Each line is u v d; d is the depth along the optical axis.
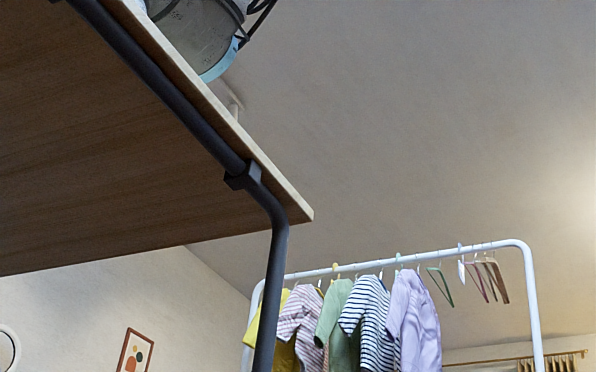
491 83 3.161
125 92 0.686
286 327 1.987
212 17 0.820
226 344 4.787
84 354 3.539
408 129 3.458
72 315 3.519
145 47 0.633
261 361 0.717
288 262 4.672
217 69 0.846
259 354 0.723
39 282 3.362
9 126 0.740
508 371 5.523
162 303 4.227
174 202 0.849
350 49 3.026
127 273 3.985
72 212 0.881
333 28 2.930
